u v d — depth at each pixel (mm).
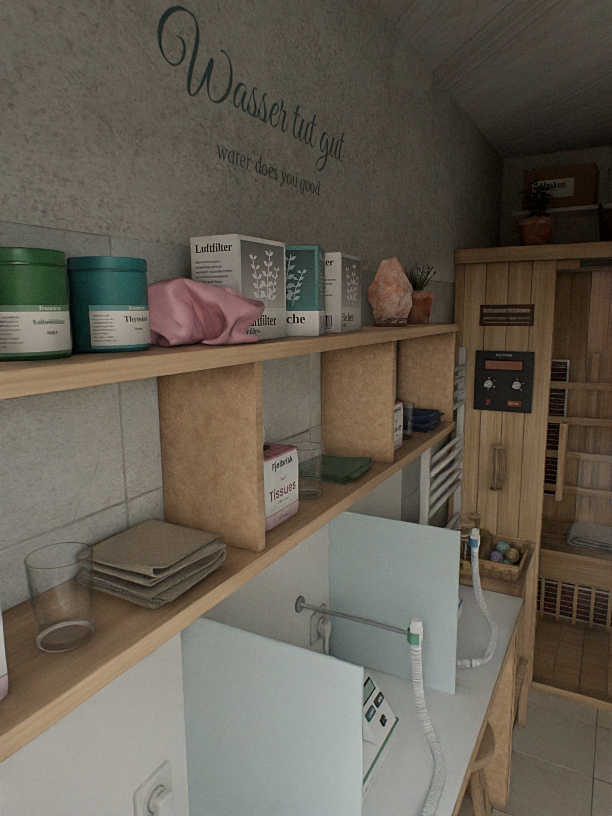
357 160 1550
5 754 510
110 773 874
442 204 2282
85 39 767
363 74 1546
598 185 3045
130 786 915
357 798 868
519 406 2436
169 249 937
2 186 680
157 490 952
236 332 805
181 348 739
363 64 1541
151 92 878
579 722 2400
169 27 902
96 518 842
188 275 982
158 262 917
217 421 882
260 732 942
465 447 2584
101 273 657
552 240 3224
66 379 539
